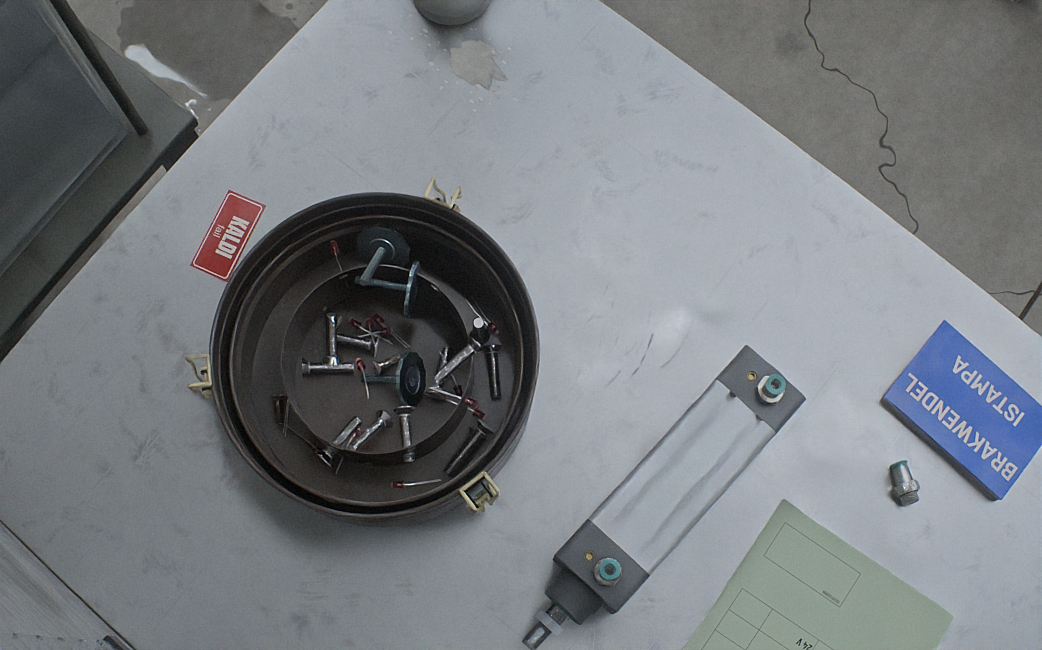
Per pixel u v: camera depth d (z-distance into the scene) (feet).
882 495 2.873
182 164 3.038
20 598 2.324
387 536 2.823
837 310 2.984
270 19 6.387
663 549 2.657
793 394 2.748
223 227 2.996
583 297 2.976
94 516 2.813
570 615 2.659
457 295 2.966
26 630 2.157
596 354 2.942
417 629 2.771
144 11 6.388
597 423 2.901
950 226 6.189
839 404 2.925
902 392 2.893
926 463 2.894
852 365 2.950
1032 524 2.861
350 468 2.857
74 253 3.939
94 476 2.837
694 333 2.961
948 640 2.788
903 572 2.827
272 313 2.944
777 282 2.997
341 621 2.771
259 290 2.814
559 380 2.924
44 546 2.791
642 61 3.136
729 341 2.958
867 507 2.865
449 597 2.792
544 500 2.853
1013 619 2.803
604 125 3.089
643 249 3.010
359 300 2.958
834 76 6.382
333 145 3.059
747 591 2.808
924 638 2.786
